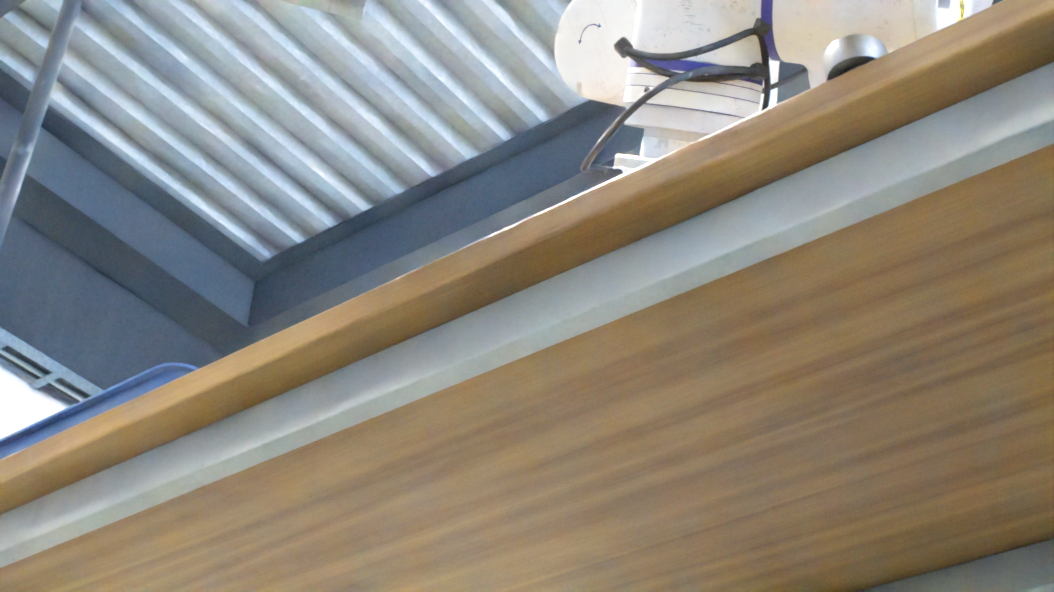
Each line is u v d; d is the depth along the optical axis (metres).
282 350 1.070
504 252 0.972
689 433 1.124
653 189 0.916
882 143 0.866
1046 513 1.193
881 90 0.843
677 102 1.065
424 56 6.923
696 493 1.192
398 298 1.017
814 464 1.151
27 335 6.966
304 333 1.064
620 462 1.160
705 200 0.921
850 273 0.970
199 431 1.144
